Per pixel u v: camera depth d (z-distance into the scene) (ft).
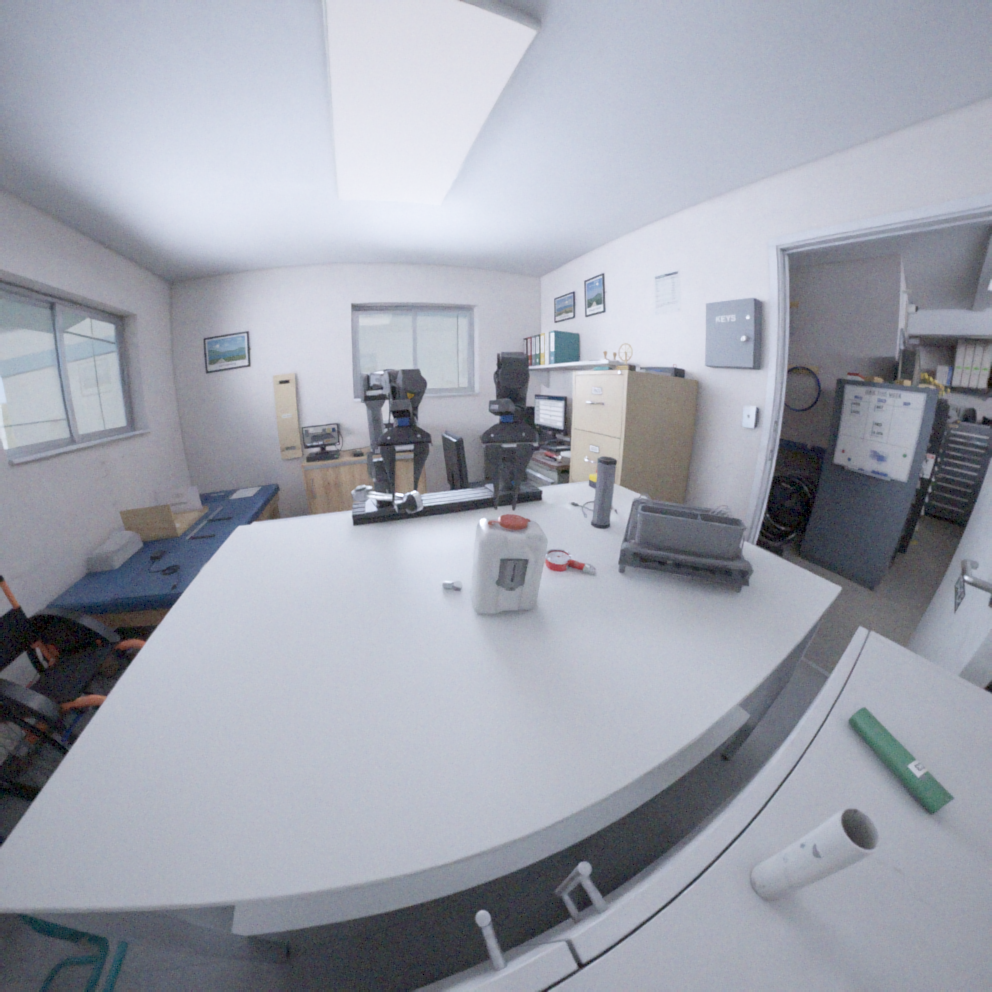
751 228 3.512
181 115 1.631
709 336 4.686
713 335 4.606
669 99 2.103
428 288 8.657
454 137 3.043
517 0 1.207
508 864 1.525
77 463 3.191
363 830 0.723
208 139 2.113
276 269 6.800
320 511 7.900
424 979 0.970
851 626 4.005
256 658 1.436
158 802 0.585
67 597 2.483
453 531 3.195
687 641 1.610
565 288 8.702
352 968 0.971
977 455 6.047
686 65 1.602
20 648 1.445
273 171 3.154
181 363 6.425
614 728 1.149
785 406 9.531
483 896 1.602
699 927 0.290
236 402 7.452
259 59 1.382
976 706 0.434
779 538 7.424
